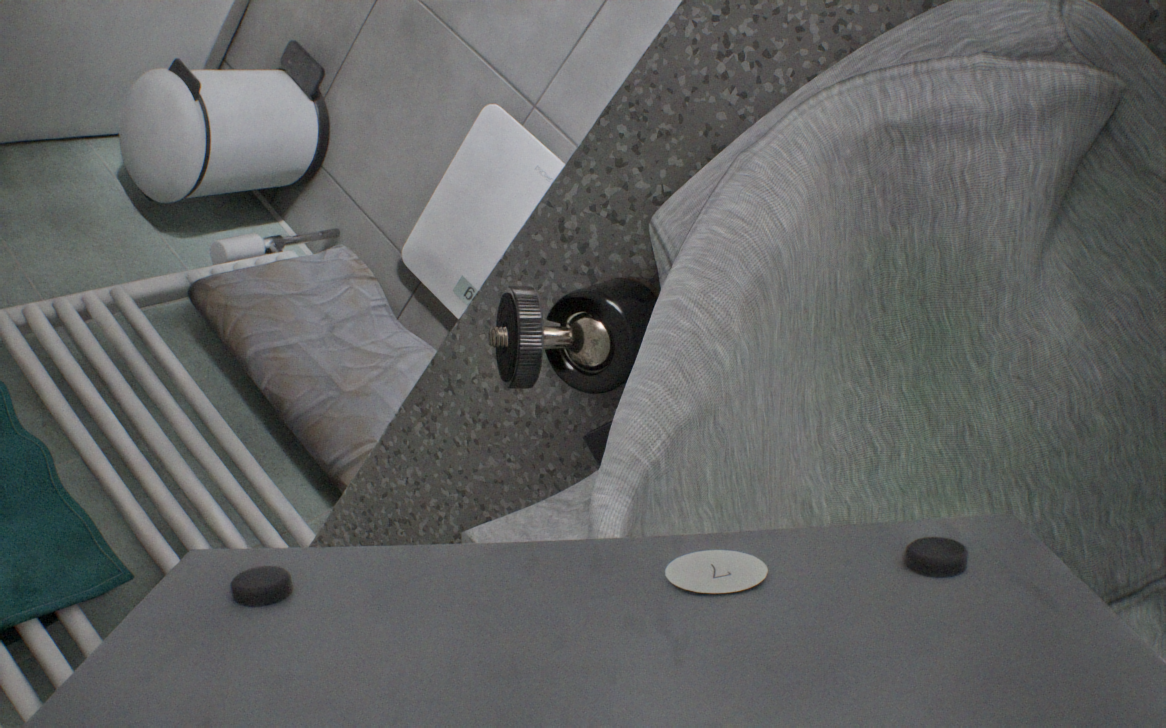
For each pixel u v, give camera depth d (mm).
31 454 917
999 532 97
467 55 1385
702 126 293
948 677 71
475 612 88
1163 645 235
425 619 87
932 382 243
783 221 205
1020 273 221
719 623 83
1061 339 225
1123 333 229
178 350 1310
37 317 1071
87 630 854
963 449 241
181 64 1317
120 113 1515
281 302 1326
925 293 235
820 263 227
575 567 96
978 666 72
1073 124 211
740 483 199
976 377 231
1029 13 235
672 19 289
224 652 81
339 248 1481
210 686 76
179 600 92
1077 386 224
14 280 1215
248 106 1405
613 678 75
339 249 1479
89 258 1326
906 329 244
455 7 1376
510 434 357
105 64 1411
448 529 384
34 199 1339
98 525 1051
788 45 273
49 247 1294
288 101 1476
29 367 1020
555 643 81
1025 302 224
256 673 78
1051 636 75
